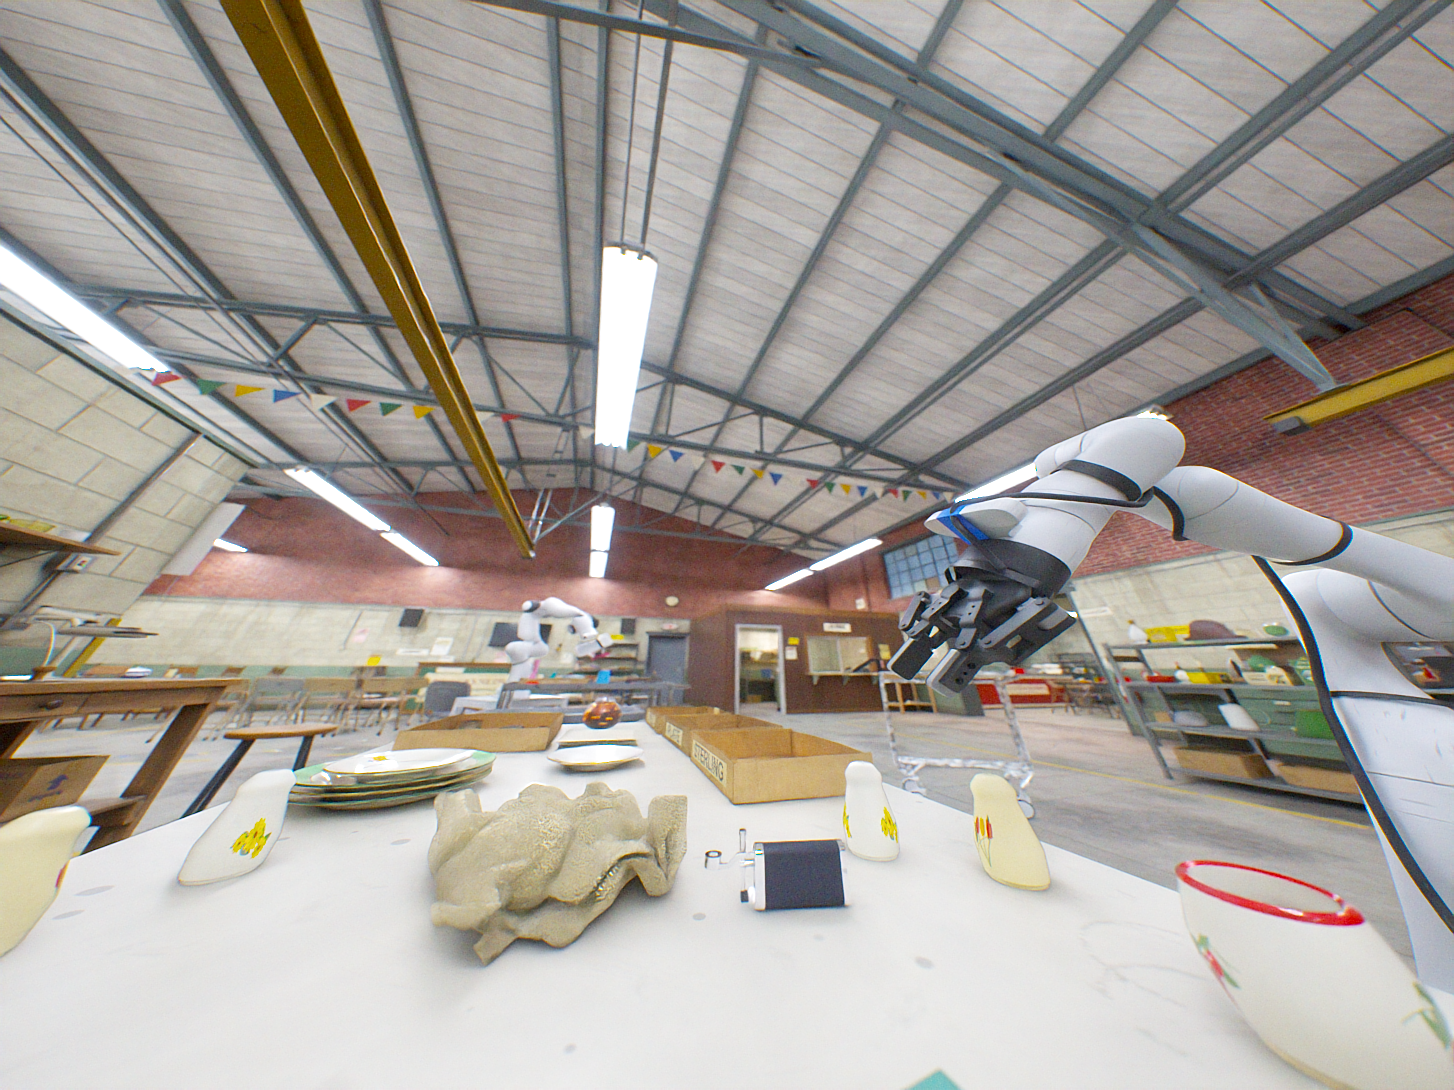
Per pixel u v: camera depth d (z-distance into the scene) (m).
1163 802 2.375
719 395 6.914
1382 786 0.306
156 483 1.943
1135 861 1.622
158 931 0.219
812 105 3.533
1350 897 1.367
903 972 0.193
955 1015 0.168
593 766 0.567
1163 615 4.896
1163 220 3.004
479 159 4.117
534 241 4.989
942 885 0.272
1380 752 0.313
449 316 5.736
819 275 4.849
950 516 0.331
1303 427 2.090
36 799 1.370
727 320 5.694
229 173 3.846
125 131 3.462
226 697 7.306
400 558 9.368
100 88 3.218
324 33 3.177
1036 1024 0.164
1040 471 0.399
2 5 2.795
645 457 9.360
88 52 3.046
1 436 1.437
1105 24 2.840
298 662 7.862
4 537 1.437
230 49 3.161
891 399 6.350
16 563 1.536
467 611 9.230
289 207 4.092
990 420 6.300
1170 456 0.321
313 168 1.045
